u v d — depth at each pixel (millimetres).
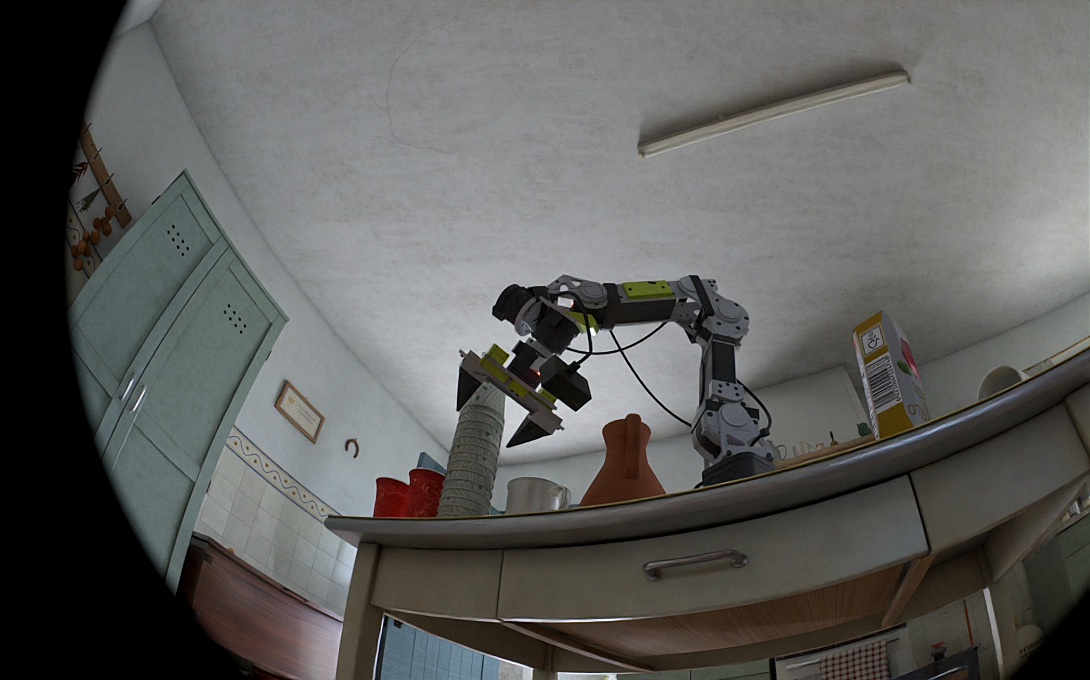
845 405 2645
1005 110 1986
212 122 2002
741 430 702
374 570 619
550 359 696
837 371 2990
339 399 2755
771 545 499
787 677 1495
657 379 3089
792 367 3042
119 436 934
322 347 2751
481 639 784
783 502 519
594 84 2028
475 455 738
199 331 1505
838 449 2209
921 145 2144
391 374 3126
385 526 620
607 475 836
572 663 925
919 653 1669
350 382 2903
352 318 2827
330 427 2595
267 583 1315
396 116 2083
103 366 952
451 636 714
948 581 765
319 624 1447
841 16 1813
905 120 2074
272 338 1917
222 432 1464
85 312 916
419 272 2609
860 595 555
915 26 1800
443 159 2221
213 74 1840
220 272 1690
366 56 1902
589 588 528
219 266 1690
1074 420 417
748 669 1632
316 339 2719
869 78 1958
